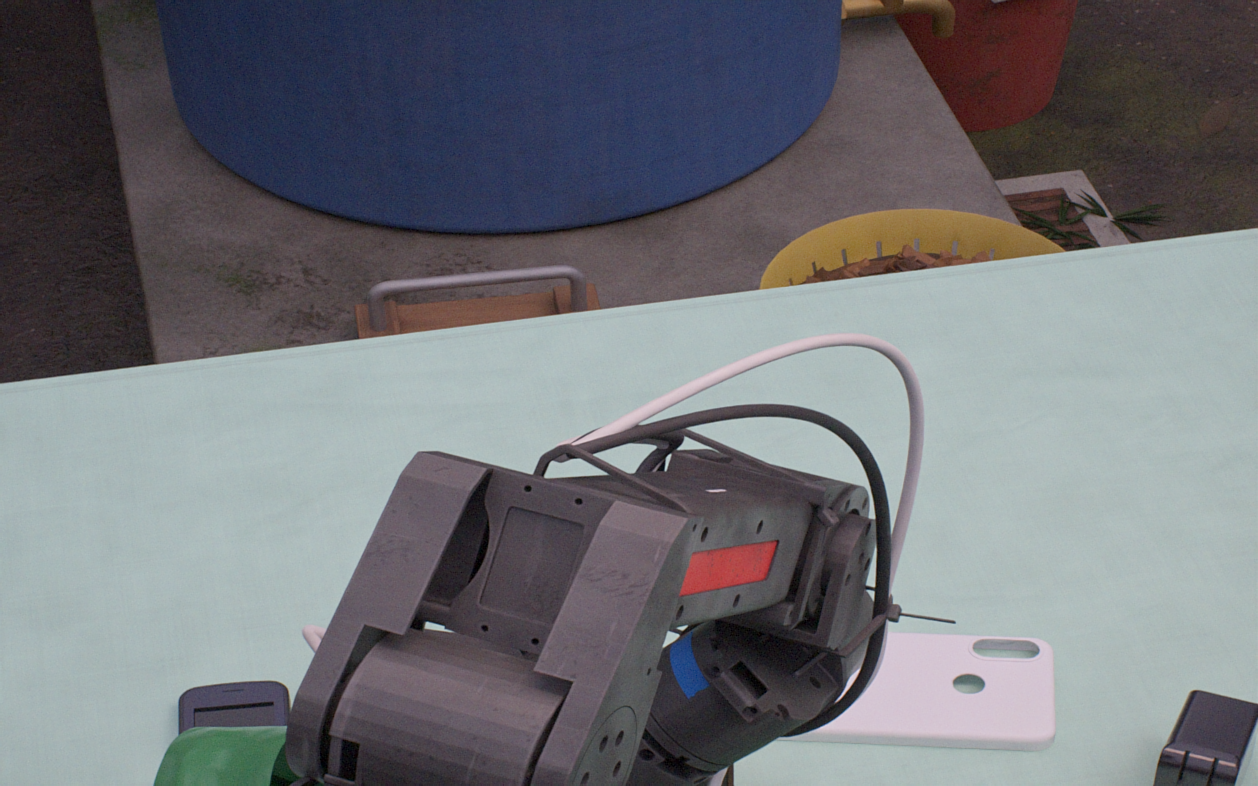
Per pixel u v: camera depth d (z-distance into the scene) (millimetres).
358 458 1510
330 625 822
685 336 1589
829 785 1317
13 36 3177
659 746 1071
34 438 1529
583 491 831
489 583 841
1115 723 1345
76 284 2804
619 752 827
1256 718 1288
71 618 1416
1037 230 2839
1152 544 1444
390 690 809
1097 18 3162
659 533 812
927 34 2881
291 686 1375
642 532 812
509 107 2205
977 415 1529
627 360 1573
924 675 1359
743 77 2278
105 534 1466
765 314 1604
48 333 2741
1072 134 2980
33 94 3081
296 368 1573
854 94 2475
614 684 801
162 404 1550
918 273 1632
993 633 1395
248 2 2198
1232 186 2899
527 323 1601
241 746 1103
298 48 2204
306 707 815
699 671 1053
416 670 812
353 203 2308
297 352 1584
